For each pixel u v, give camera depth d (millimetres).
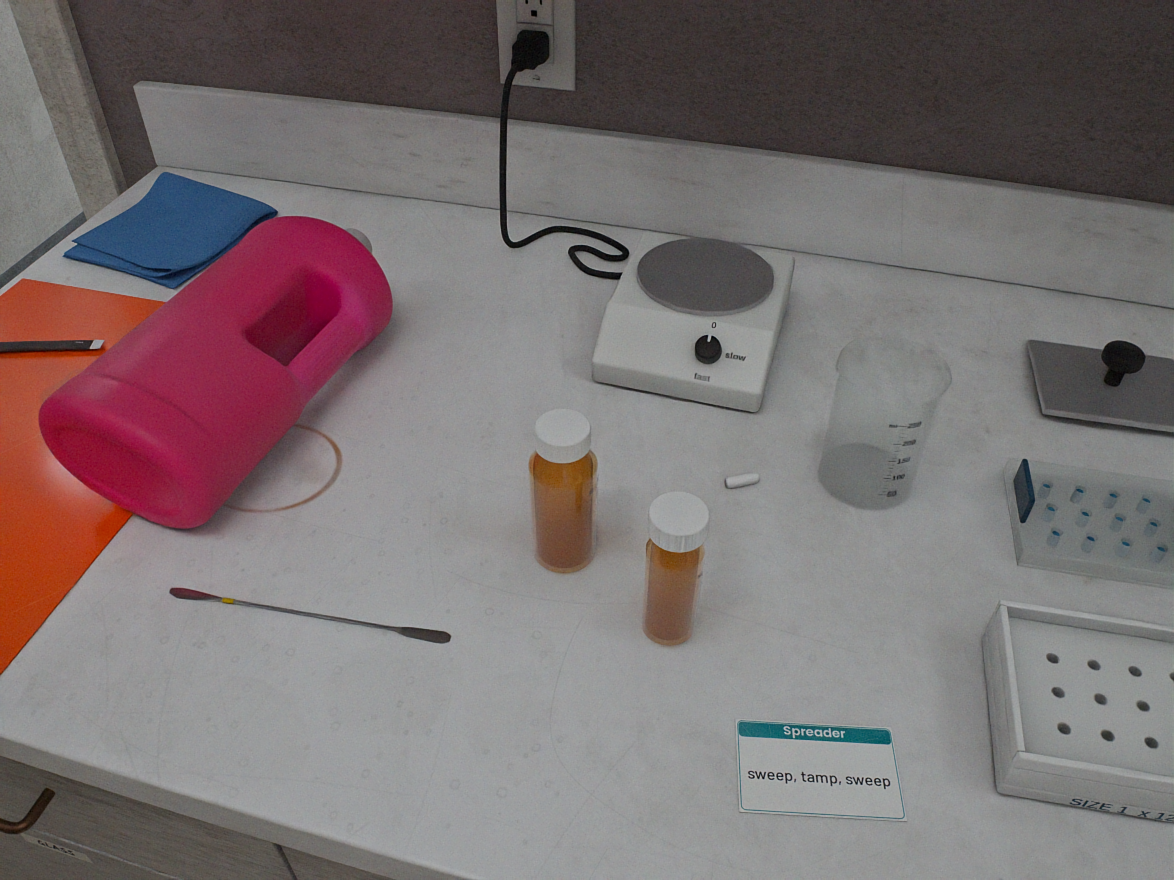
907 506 637
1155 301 812
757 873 454
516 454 674
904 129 794
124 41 938
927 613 570
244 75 928
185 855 621
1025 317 802
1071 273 817
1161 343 775
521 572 594
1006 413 708
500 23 822
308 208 937
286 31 885
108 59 957
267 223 727
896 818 473
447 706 523
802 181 830
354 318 707
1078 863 456
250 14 883
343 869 554
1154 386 711
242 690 530
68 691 527
